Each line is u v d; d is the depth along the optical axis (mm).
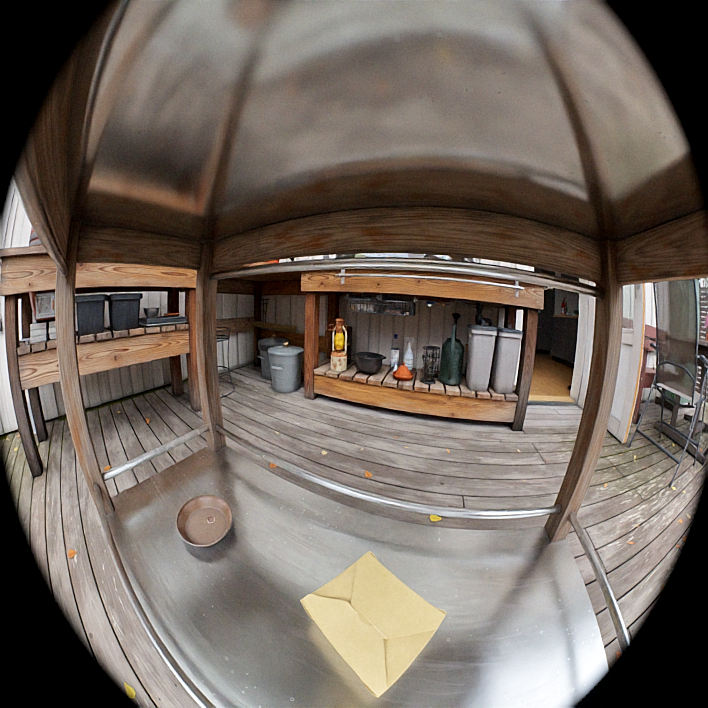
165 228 363
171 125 115
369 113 161
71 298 145
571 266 254
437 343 1889
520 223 288
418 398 1456
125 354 717
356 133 191
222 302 2051
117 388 964
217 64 79
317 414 1506
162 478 387
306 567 308
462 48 74
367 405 1714
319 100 144
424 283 1347
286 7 54
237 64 87
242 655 117
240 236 502
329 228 413
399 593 223
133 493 283
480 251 322
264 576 268
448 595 241
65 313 131
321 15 64
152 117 90
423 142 192
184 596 158
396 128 177
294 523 409
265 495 473
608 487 417
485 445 1110
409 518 687
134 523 216
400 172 259
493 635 137
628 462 433
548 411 1401
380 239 381
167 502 328
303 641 170
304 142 204
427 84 116
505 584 219
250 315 2504
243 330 2289
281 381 1803
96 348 523
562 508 257
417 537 384
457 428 1345
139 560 155
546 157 136
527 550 266
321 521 426
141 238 330
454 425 1388
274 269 455
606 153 68
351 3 56
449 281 1290
